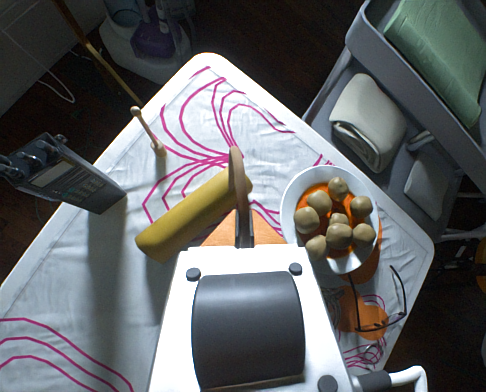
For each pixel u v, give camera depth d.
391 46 0.338
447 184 0.892
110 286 0.312
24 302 0.272
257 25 1.111
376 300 0.487
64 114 0.818
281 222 0.373
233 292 0.057
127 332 0.320
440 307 1.621
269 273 0.067
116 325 0.315
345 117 0.637
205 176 0.361
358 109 0.673
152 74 0.873
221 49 1.046
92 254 0.303
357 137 0.661
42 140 0.176
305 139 0.426
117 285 0.316
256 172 0.392
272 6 1.140
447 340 1.661
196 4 0.995
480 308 1.825
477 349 1.822
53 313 0.285
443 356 1.648
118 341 0.316
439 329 1.622
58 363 0.286
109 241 0.312
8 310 0.265
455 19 0.426
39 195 0.198
